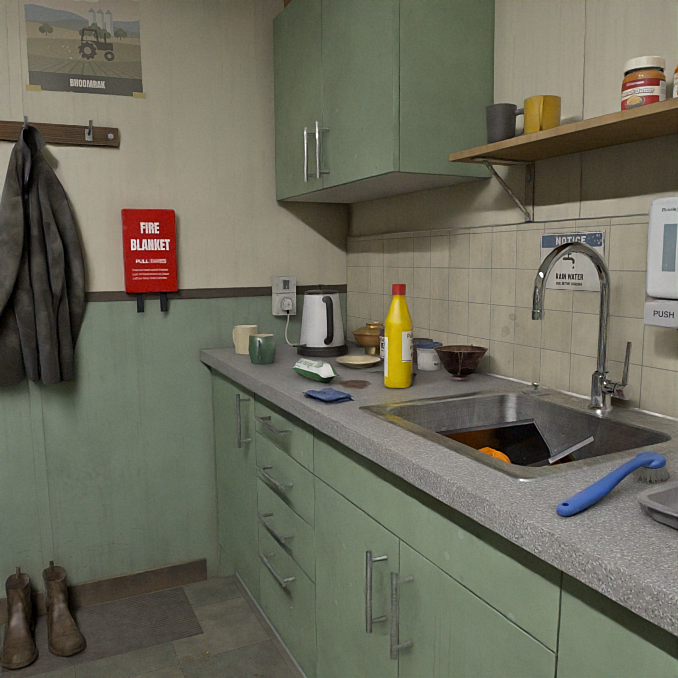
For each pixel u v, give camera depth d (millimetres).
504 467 971
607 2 1334
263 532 1895
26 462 2103
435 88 1607
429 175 1665
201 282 2294
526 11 1555
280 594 1790
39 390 2093
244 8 2245
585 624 752
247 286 2372
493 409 1510
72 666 1889
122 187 2137
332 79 1856
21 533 2120
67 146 2047
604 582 673
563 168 1485
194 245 2268
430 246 1996
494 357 1748
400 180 1768
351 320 2532
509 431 1282
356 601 1335
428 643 1082
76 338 2122
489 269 1743
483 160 1521
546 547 751
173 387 2293
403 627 1158
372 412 1330
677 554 680
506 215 1677
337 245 2515
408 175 1663
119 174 2128
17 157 1922
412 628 1129
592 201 1414
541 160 1548
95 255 2125
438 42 1595
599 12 1356
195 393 2332
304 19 2010
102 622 2125
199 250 2277
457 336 1897
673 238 1127
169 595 2304
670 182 1234
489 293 1750
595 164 1399
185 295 2269
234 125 2280
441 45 1600
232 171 2296
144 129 2146
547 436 1419
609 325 1314
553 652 808
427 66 1589
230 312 2355
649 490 798
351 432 1214
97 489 2215
